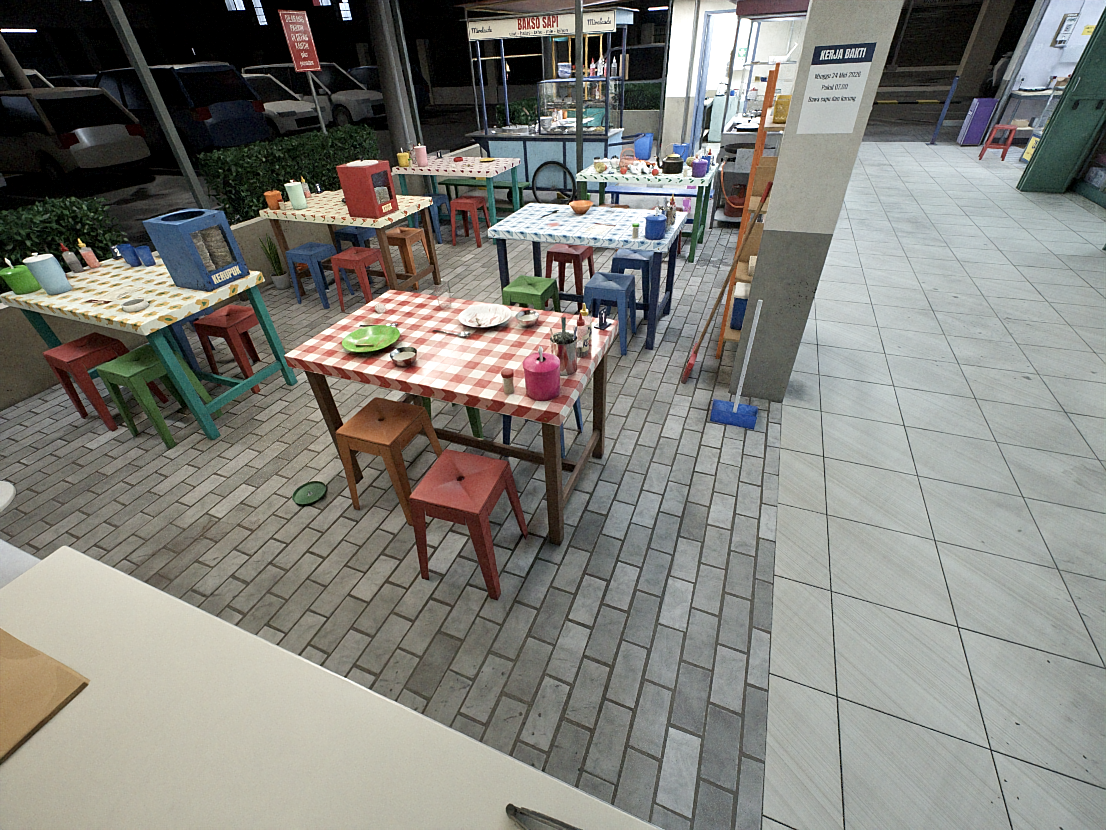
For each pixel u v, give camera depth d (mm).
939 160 7708
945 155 7997
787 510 2149
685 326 3587
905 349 3190
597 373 2173
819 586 1846
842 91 1924
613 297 3098
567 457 2493
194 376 2744
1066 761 1376
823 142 2038
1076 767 1364
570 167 5903
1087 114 5457
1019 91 7914
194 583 1980
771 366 2686
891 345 3238
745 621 1750
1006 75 8073
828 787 1352
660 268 2984
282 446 2666
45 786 684
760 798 1341
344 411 2905
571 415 2776
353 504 2249
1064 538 1970
